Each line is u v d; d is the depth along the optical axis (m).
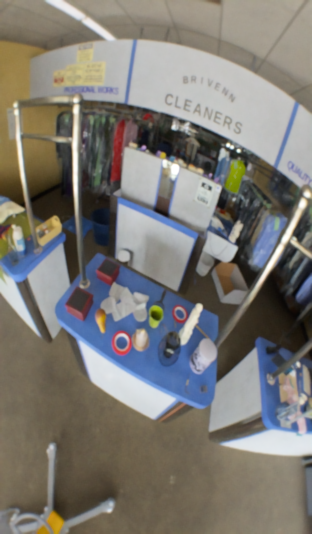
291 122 1.267
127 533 0.647
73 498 0.717
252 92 1.308
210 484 0.988
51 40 1.518
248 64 1.352
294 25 0.475
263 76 1.403
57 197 3.546
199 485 0.980
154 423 1.308
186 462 1.113
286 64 0.919
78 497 0.735
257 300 2.920
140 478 0.966
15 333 1.386
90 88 1.819
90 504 0.730
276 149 1.498
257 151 1.610
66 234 2.729
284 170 1.564
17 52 1.350
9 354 1.223
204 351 0.768
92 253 2.593
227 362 1.912
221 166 4.284
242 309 0.674
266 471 1.041
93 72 1.683
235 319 0.715
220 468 1.090
